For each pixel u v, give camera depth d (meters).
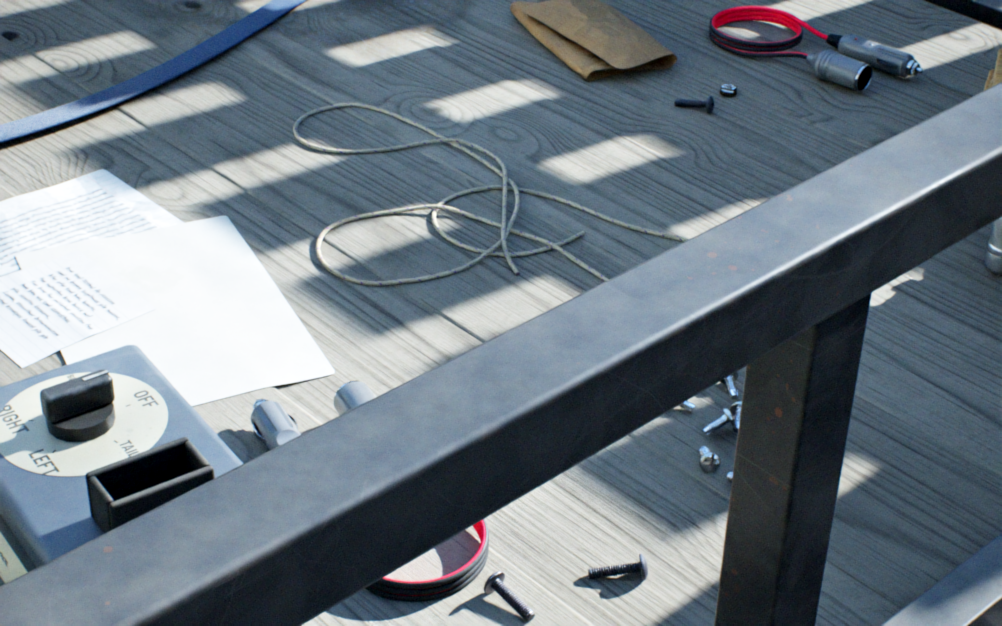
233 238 1.178
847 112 1.356
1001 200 0.669
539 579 0.900
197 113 1.331
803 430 0.646
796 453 0.651
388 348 1.073
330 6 1.503
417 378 0.521
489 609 0.876
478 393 0.514
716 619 0.726
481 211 1.214
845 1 1.536
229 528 0.461
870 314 1.112
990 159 0.649
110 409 0.854
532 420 0.513
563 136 1.309
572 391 0.521
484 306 1.113
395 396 0.512
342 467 0.484
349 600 0.879
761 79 1.402
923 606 0.870
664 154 1.294
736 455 0.677
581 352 0.534
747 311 0.572
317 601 0.478
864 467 0.981
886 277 0.630
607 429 0.543
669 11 1.513
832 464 0.675
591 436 0.539
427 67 1.404
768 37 1.471
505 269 1.151
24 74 1.385
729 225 0.600
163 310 1.096
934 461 0.987
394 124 1.319
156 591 0.440
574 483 0.966
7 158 1.267
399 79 1.385
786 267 0.579
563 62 1.425
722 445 0.996
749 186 1.256
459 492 0.503
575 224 1.199
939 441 1.003
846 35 1.432
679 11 1.513
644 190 1.241
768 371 0.646
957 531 0.936
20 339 1.066
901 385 1.047
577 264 1.158
